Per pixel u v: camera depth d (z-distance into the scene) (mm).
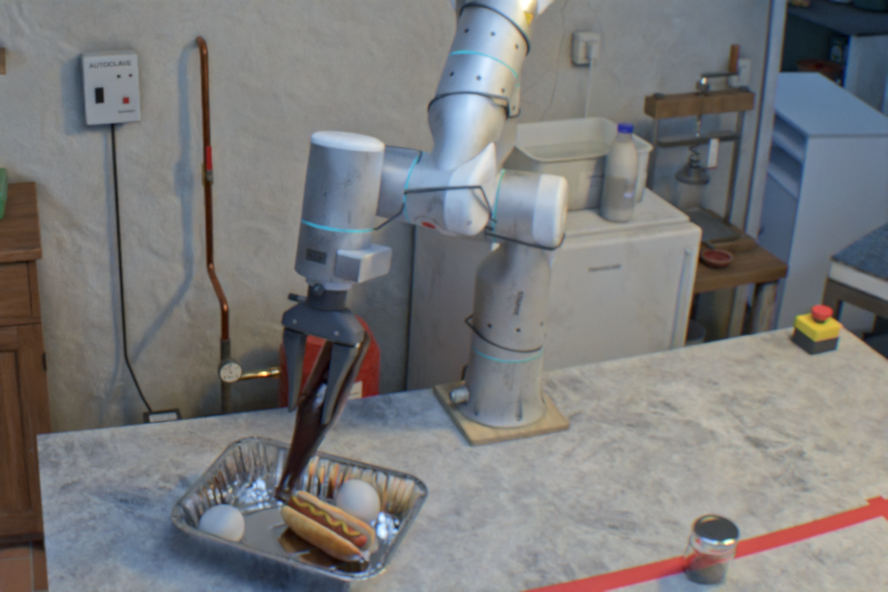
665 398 1815
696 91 3081
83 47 2854
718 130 3131
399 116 3001
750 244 2868
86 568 1525
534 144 2880
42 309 3068
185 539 1576
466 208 1401
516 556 1473
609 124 2842
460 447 1744
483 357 1762
